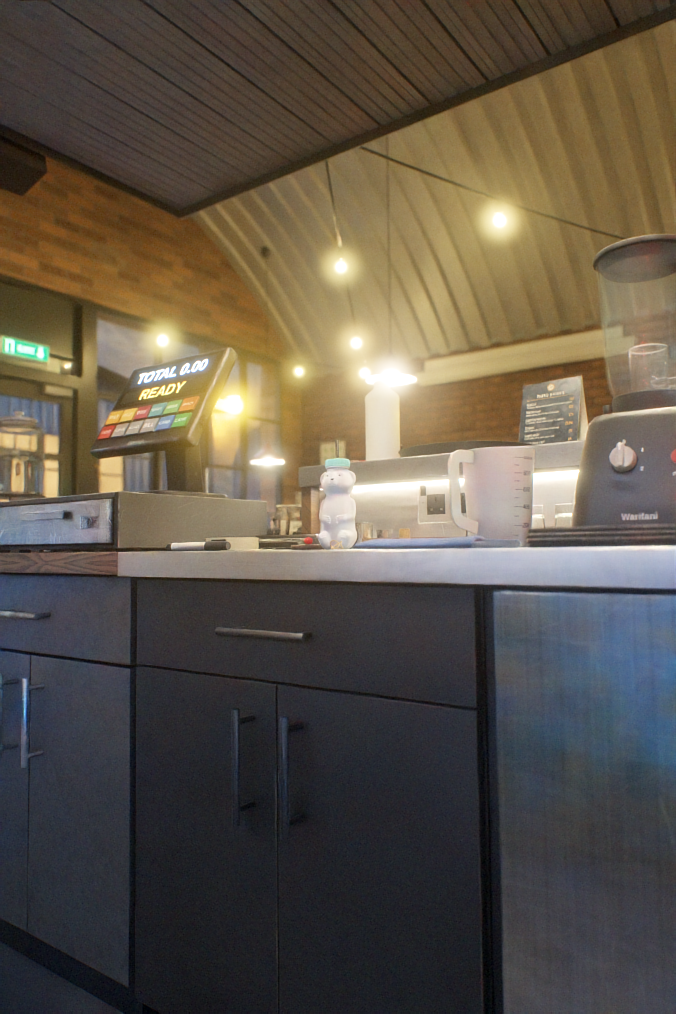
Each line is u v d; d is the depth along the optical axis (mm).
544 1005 806
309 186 5720
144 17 1866
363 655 981
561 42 1976
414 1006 911
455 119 4931
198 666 1167
